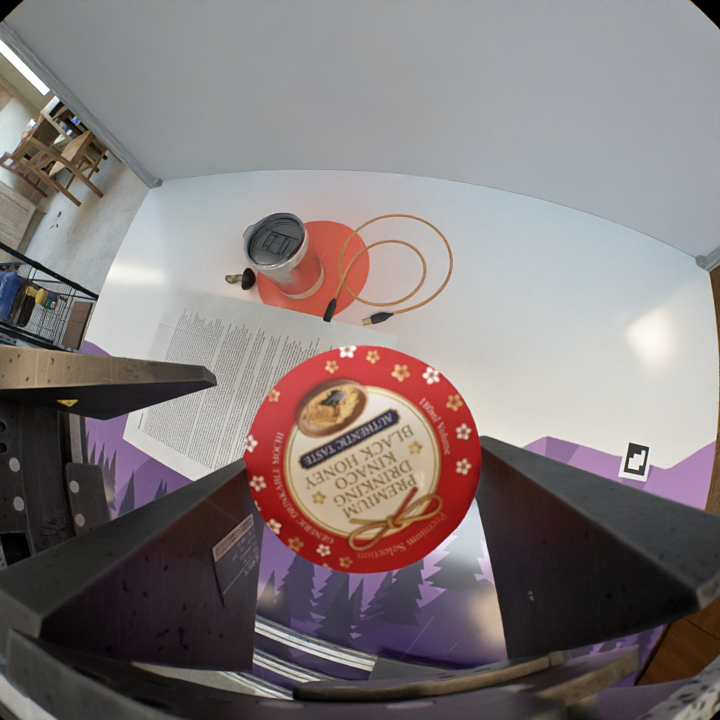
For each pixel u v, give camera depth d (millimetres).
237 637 65
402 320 463
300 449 96
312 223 525
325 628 389
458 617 363
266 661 369
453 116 365
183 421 492
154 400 134
